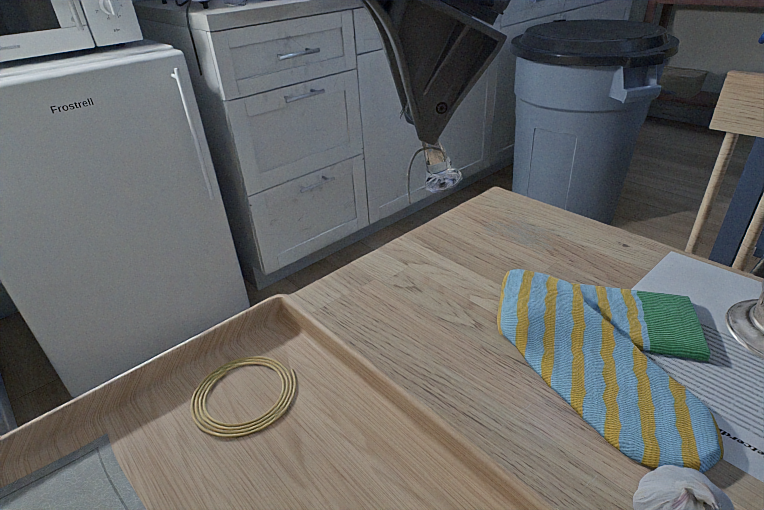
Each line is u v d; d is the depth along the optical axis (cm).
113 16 115.1
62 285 118.8
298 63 142.7
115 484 32.8
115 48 121.1
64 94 104.2
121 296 129.8
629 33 162.5
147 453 34.8
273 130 145.7
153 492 32.3
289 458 33.8
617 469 32.7
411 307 48.0
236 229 166.7
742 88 61.5
